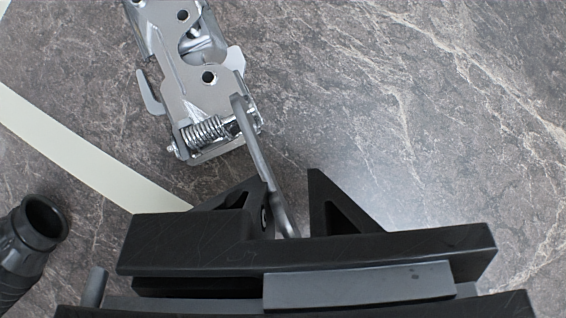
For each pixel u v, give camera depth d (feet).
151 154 0.633
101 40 0.624
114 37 0.624
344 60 0.621
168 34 0.557
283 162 0.631
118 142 0.633
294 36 0.621
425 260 0.226
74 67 0.627
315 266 0.230
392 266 0.229
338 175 0.631
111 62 0.626
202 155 0.525
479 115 0.623
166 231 0.263
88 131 0.633
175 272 0.242
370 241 0.237
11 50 0.627
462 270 0.239
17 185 0.640
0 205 0.642
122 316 0.214
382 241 0.236
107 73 0.627
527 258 0.634
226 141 0.568
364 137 0.627
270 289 0.229
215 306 0.242
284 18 0.619
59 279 0.647
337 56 0.621
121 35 0.624
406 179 0.630
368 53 0.620
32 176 0.638
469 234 0.229
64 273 0.646
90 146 0.633
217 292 0.264
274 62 0.623
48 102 0.631
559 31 0.611
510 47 0.615
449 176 0.628
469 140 0.625
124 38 0.624
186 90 0.561
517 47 0.615
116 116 0.631
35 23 0.624
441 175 0.629
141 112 0.630
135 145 0.633
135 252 0.252
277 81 0.625
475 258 0.227
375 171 0.630
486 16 0.613
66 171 0.637
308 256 0.235
